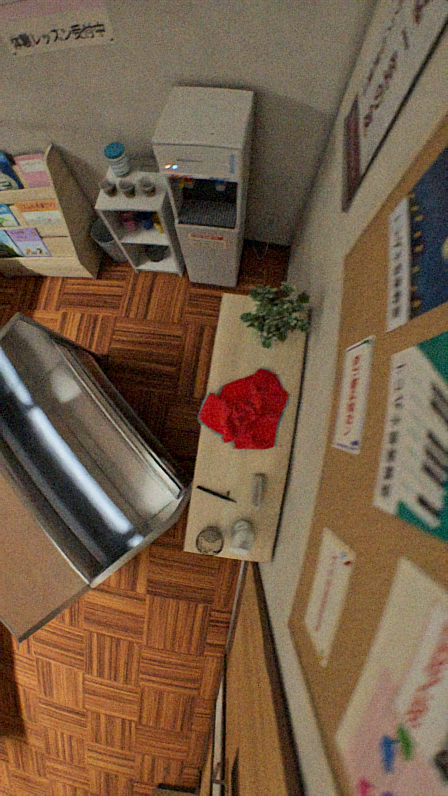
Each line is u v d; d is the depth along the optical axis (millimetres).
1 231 1486
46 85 765
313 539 617
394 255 411
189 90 781
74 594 998
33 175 1234
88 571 1023
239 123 775
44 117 919
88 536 1355
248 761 669
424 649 214
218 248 1432
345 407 568
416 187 338
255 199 1454
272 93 806
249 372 1035
